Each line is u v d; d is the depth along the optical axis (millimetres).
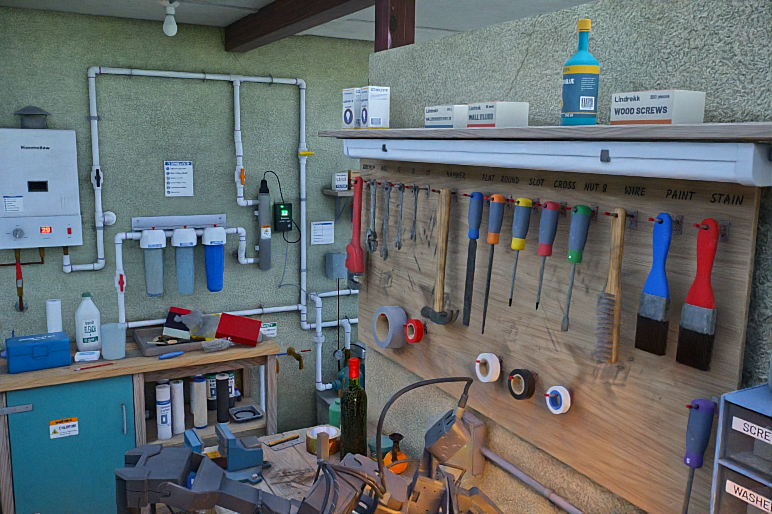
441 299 1625
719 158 869
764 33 973
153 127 3360
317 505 669
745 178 843
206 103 3464
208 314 3604
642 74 1166
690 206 1052
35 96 3099
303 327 3866
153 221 3421
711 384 1039
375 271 2017
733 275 995
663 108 982
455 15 3041
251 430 3375
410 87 1850
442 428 753
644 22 1155
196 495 862
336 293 3932
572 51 1306
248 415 3494
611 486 1235
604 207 1207
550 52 1363
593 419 1264
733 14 1013
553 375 1354
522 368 1438
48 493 2927
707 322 985
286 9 2661
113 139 3284
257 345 3319
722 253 1008
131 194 3359
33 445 2869
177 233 3371
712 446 1044
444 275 1622
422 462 763
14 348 2854
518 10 2904
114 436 3023
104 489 3037
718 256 1015
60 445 2921
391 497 732
